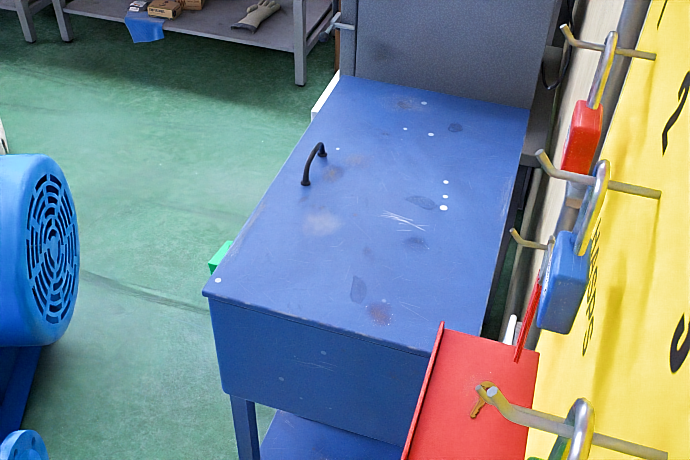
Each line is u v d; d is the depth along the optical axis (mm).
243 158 2870
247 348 1210
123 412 1966
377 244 1233
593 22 1242
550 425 224
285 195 1328
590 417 217
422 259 1208
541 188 1737
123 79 3319
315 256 1207
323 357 1156
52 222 1881
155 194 2686
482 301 1138
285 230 1255
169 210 2618
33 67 3389
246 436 1443
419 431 616
